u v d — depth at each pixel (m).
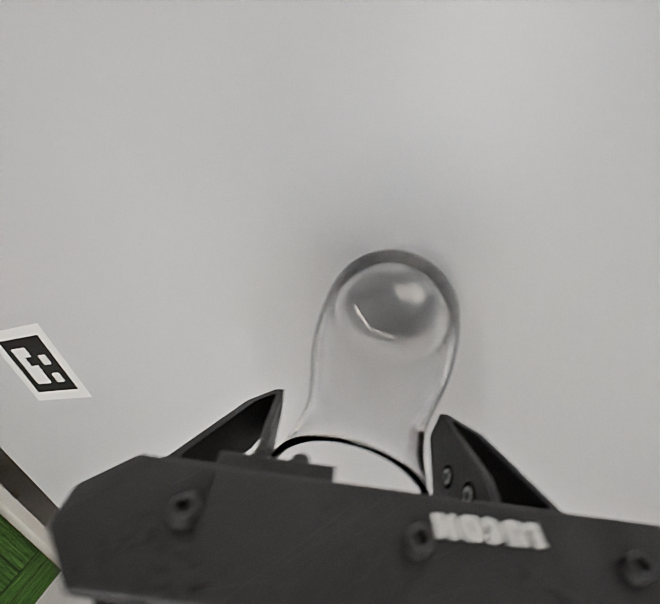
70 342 0.361
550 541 0.062
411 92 0.182
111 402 0.396
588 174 0.180
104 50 0.210
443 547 0.058
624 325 0.212
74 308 0.334
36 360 0.393
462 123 0.183
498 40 0.163
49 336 0.365
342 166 0.209
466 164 0.192
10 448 0.530
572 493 0.288
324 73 0.188
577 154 0.177
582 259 0.200
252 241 0.249
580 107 0.167
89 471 0.497
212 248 0.261
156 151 0.234
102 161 0.248
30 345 0.382
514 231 0.202
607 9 0.149
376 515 0.061
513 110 0.175
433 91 0.179
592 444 0.260
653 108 0.161
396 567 0.055
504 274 0.216
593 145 0.173
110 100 0.225
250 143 0.216
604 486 0.276
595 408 0.244
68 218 0.282
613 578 0.058
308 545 0.055
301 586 0.051
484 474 0.098
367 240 0.227
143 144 0.234
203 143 0.223
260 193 0.230
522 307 0.223
